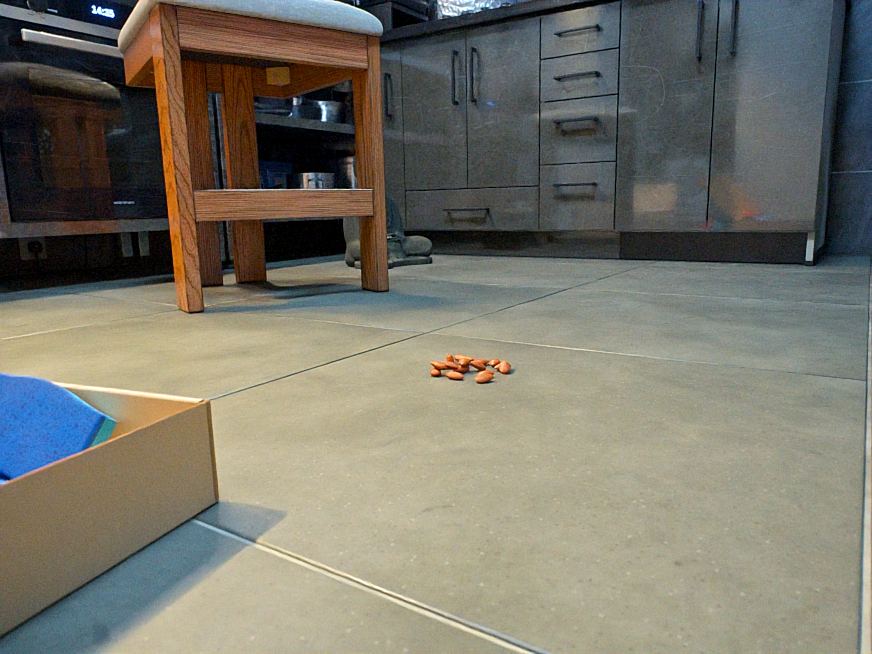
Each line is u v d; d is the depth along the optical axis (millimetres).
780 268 1868
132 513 385
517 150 2338
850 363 794
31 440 438
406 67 2537
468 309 1263
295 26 1331
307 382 762
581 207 2242
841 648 294
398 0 2838
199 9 1219
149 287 1740
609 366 805
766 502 437
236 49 1269
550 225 2317
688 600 332
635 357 848
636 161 2113
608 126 2144
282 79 1740
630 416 617
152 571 370
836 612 320
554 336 993
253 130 1746
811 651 293
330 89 3295
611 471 493
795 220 1892
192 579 361
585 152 2201
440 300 1389
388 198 2248
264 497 461
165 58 1192
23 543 322
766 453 521
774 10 1832
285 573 365
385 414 639
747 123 1918
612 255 2276
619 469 496
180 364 864
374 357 880
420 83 2515
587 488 464
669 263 2083
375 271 1529
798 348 879
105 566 369
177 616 328
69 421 444
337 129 2585
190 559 382
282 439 576
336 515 432
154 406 455
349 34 1404
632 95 2085
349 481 485
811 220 1869
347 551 387
